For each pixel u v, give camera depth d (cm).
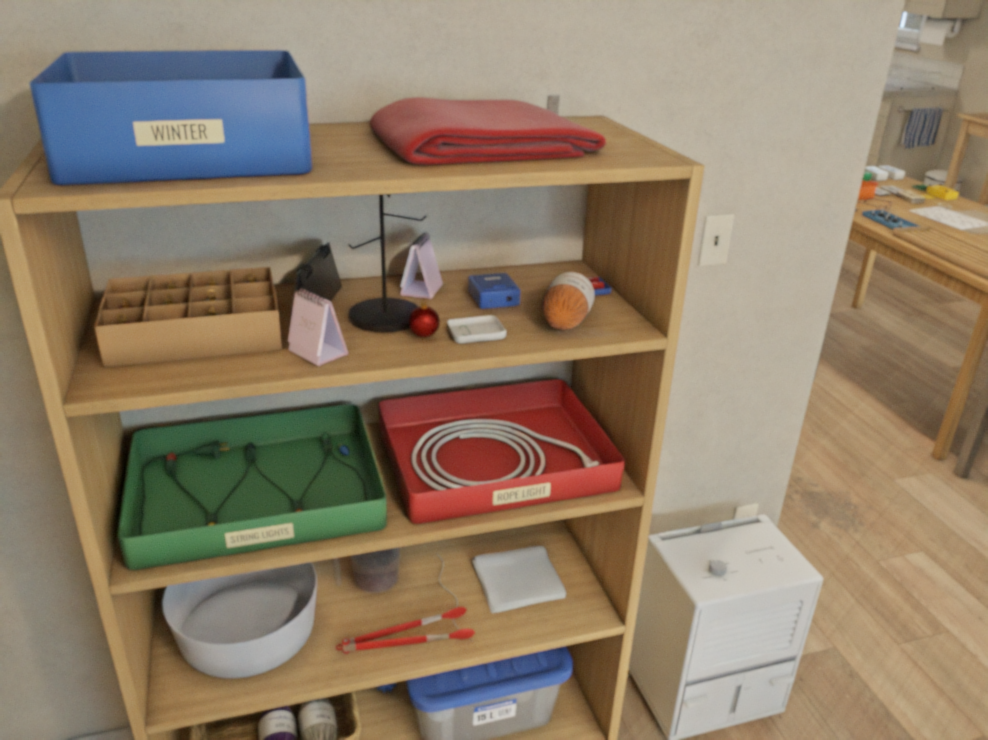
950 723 217.1
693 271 185.5
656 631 205.2
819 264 195.2
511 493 151.4
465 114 132.7
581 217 170.9
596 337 141.6
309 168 115.9
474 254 167.7
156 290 136.3
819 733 213.2
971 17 573.1
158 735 161.2
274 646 157.2
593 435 170.3
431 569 187.9
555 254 173.2
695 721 204.4
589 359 177.2
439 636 167.6
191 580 136.5
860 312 459.0
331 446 167.0
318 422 171.2
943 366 403.2
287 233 154.4
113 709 195.1
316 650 165.7
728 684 201.1
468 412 181.1
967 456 314.0
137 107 105.5
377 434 174.7
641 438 156.7
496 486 149.6
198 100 107.3
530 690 183.7
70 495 122.9
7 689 183.6
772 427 215.9
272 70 135.5
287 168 114.6
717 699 202.7
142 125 106.6
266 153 112.9
